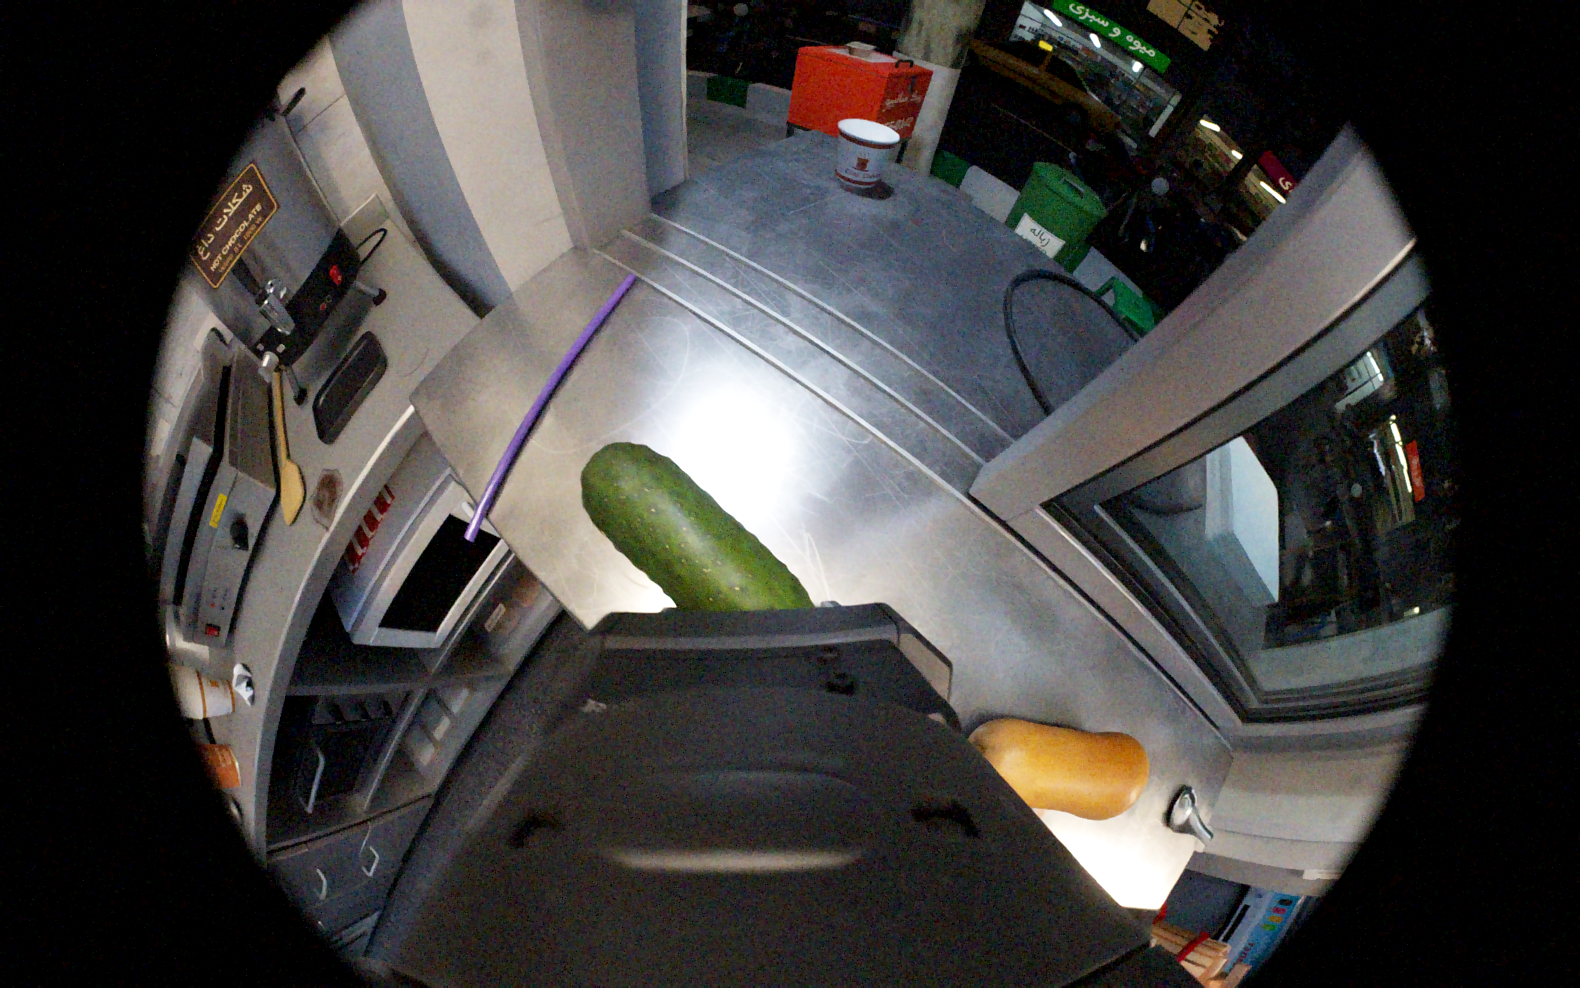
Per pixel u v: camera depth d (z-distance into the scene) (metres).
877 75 0.964
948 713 0.067
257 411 0.177
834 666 0.088
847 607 0.124
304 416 0.236
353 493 0.235
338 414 0.246
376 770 0.398
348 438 0.246
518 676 0.941
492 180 0.161
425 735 0.671
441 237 0.281
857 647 0.099
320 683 0.236
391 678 0.409
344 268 0.216
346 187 0.230
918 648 0.106
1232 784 0.172
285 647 0.158
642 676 0.081
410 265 0.328
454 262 0.328
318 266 0.169
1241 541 0.229
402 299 0.308
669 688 0.076
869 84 1.012
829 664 0.089
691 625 0.109
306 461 0.223
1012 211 1.383
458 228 0.212
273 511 0.191
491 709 0.884
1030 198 1.234
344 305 0.293
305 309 0.175
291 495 0.199
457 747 0.716
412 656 0.514
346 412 0.242
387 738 0.442
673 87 0.210
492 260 0.216
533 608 0.906
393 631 0.399
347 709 0.314
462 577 0.575
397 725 0.463
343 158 0.182
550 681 0.093
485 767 0.808
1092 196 1.090
